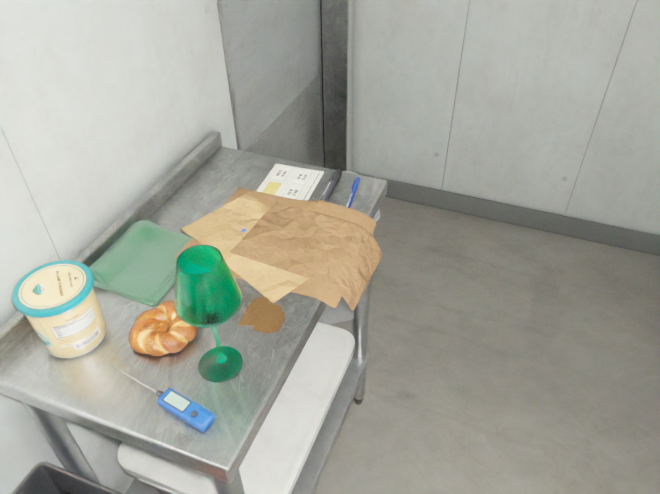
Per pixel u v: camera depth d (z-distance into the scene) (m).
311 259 1.104
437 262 2.377
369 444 1.752
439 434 1.776
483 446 1.745
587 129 2.184
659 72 1.971
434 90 2.313
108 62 1.043
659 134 2.099
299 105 2.222
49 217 0.997
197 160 1.340
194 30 1.268
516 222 2.548
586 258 2.389
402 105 2.407
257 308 1.011
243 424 0.837
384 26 2.224
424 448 1.741
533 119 2.237
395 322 2.127
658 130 2.091
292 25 1.999
